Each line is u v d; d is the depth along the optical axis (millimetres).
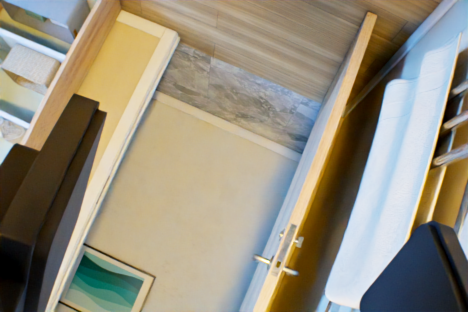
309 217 2567
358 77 2404
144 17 2771
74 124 81
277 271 1633
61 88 2432
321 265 1885
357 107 2500
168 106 3973
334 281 1206
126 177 3836
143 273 3689
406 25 1839
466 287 90
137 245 3741
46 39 2716
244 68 2883
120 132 2644
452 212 972
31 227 61
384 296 112
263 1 2124
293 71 2653
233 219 3834
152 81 2728
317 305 1691
